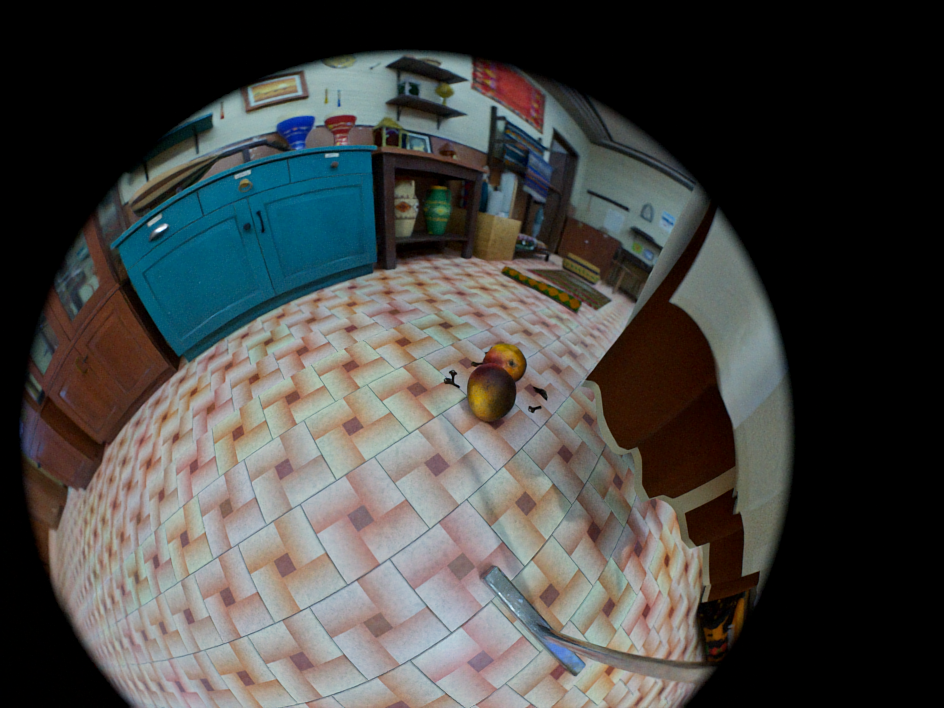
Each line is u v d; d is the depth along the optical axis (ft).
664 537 1.067
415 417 1.769
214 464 1.515
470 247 4.059
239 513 1.321
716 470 0.296
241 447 1.610
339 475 1.515
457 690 0.734
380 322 2.499
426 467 1.555
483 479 1.507
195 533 1.179
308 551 1.234
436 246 4.696
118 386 1.320
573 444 1.651
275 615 0.974
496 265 4.271
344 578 1.162
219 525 1.251
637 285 5.402
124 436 1.636
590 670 0.602
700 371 0.292
